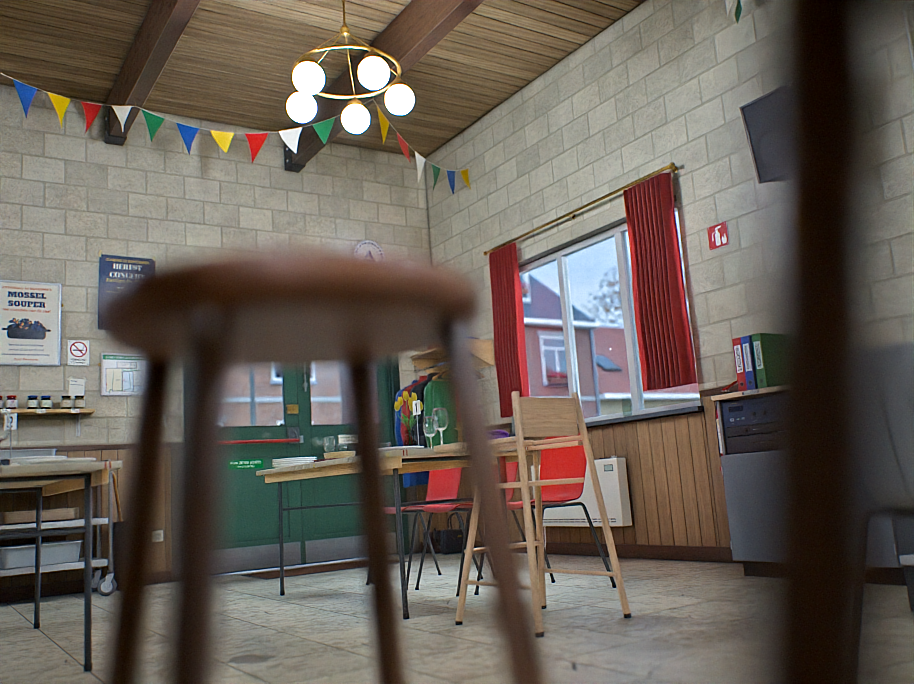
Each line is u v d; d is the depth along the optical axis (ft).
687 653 8.644
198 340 2.011
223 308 2.037
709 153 17.376
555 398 11.415
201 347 2.005
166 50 17.685
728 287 16.864
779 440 0.614
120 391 20.982
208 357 2.001
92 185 21.544
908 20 13.930
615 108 19.807
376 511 2.945
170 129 22.926
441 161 26.409
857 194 0.611
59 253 20.822
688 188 17.823
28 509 19.439
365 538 2.952
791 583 0.598
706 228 17.387
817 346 0.603
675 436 17.867
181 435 1.962
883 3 0.633
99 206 21.543
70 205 21.165
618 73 19.752
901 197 13.937
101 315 2.254
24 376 19.914
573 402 11.603
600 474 19.209
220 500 1.937
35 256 20.519
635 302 18.473
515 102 23.184
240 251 2.044
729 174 16.928
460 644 9.996
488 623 11.358
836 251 0.608
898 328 13.898
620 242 19.973
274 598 15.910
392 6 18.633
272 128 24.343
